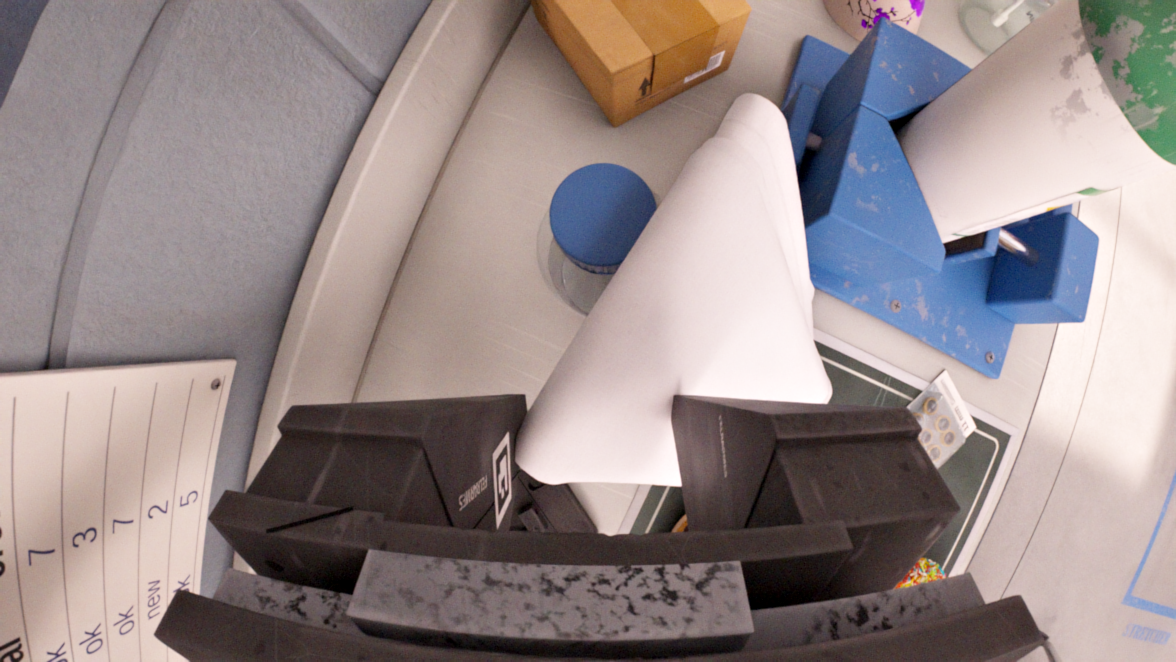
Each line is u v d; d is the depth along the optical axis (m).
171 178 0.150
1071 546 1.122
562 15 0.259
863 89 0.217
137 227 0.142
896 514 0.050
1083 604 1.110
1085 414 1.123
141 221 0.143
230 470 0.253
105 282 0.134
